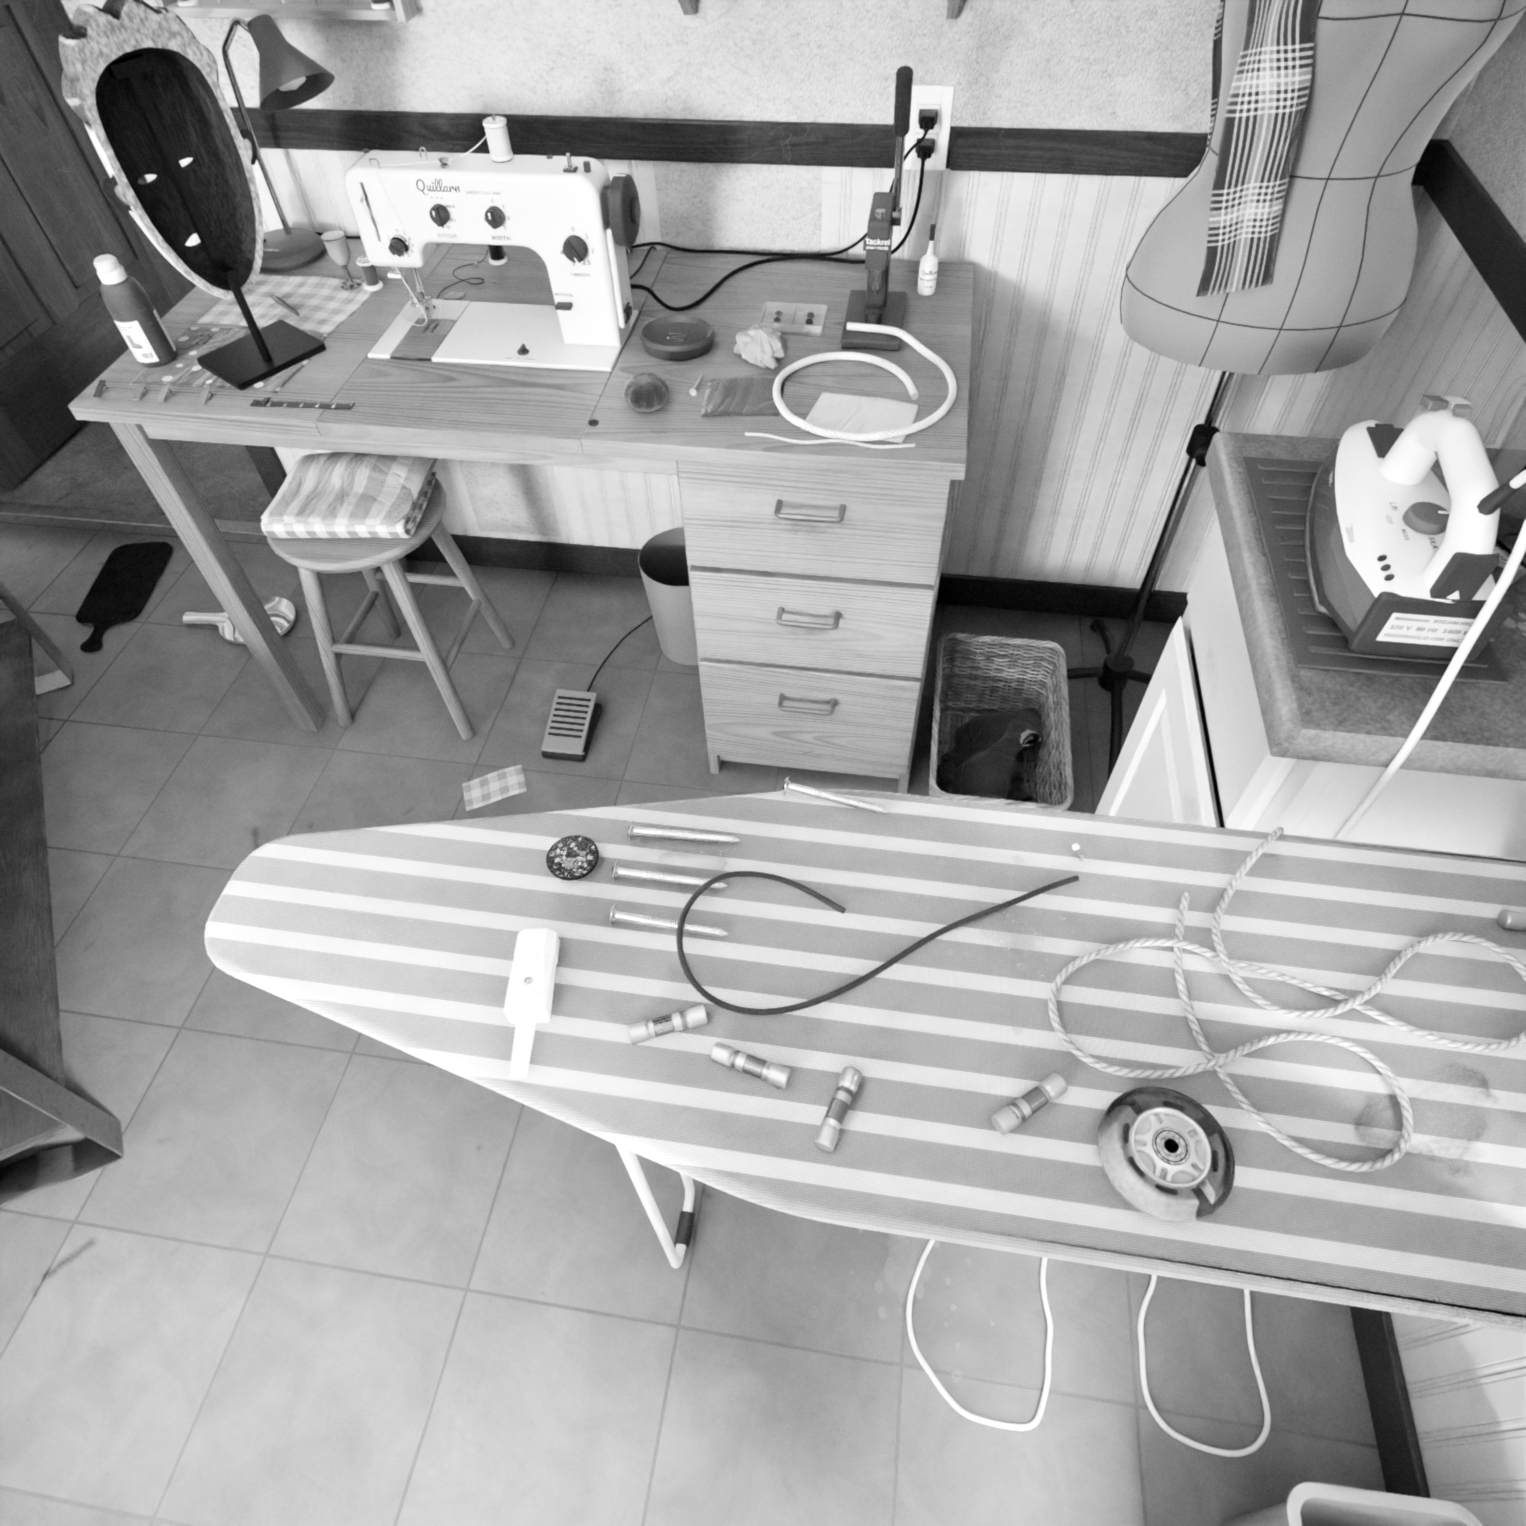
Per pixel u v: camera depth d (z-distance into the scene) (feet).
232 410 4.559
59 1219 4.694
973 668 6.201
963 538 6.794
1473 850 2.907
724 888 2.383
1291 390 5.630
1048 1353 4.222
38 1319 4.427
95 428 9.047
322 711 6.641
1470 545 2.391
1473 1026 2.116
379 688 6.858
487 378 4.678
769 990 2.212
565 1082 2.090
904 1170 1.959
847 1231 4.570
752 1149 1.993
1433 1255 1.838
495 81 5.007
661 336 4.790
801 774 6.279
